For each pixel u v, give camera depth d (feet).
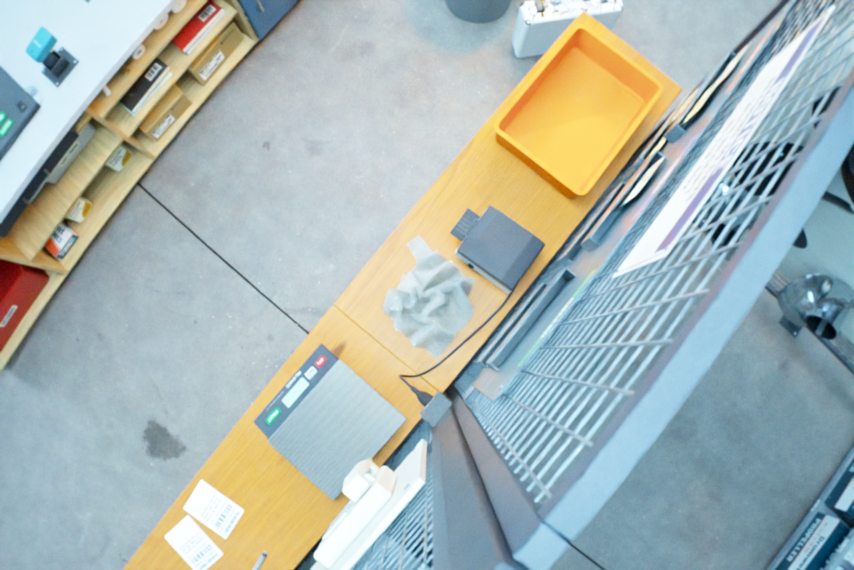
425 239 6.724
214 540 6.506
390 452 6.573
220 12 8.393
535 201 6.750
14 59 6.835
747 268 1.621
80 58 6.824
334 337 6.656
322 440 6.388
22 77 6.816
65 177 8.325
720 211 7.216
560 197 6.753
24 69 6.823
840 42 4.292
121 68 7.592
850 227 6.184
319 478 6.361
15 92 6.604
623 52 6.869
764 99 2.970
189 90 9.487
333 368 6.438
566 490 1.599
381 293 6.687
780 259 1.622
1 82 6.551
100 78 6.803
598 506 1.579
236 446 6.578
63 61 6.680
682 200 3.216
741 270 1.620
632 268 3.182
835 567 7.715
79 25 6.856
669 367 1.603
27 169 6.732
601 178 6.767
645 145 8.321
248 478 6.554
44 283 9.193
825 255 7.032
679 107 5.732
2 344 9.098
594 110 6.807
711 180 2.872
